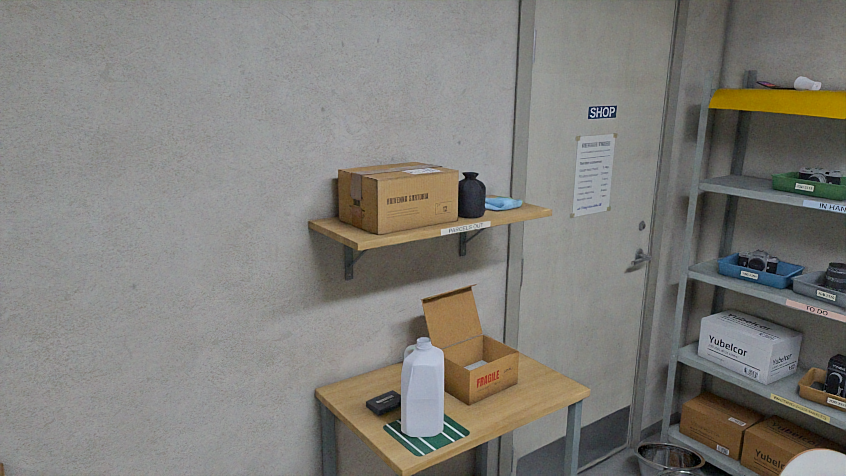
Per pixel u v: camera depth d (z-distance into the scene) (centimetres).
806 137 243.2
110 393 145.4
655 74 240.5
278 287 164.9
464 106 188.8
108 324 141.8
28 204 127.8
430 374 150.2
